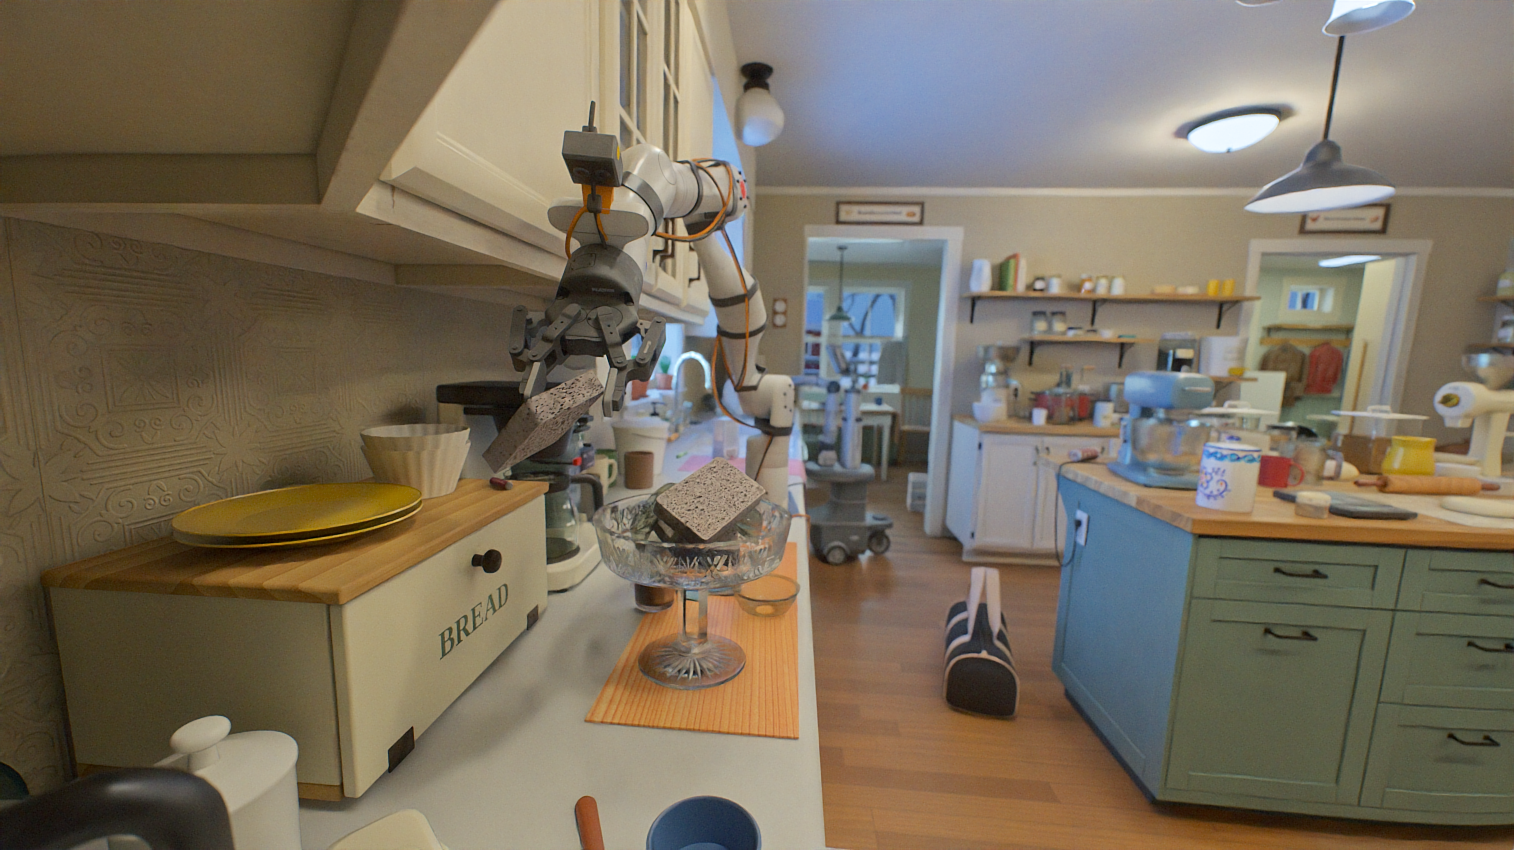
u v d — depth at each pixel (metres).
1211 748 1.564
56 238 0.461
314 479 0.719
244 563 0.468
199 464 0.578
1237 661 1.525
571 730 0.563
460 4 0.148
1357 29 1.268
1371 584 1.470
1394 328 3.802
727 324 1.058
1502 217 3.620
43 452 0.458
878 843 1.522
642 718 0.579
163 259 0.539
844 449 3.620
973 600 2.228
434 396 0.957
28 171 0.381
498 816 0.456
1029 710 2.122
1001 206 3.857
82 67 0.255
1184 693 1.543
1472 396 2.059
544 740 0.547
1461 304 3.708
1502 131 2.728
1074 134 2.892
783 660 0.699
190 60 0.247
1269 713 1.537
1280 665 1.517
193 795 0.232
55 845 0.202
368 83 0.198
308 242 0.678
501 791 0.482
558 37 0.647
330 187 0.323
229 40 0.230
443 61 0.178
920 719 2.054
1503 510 1.537
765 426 1.166
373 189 0.394
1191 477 1.805
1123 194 3.767
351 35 0.219
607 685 0.635
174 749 0.356
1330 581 1.478
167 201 0.375
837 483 3.604
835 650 2.528
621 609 0.833
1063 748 1.917
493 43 0.513
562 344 0.502
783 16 1.944
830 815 1.611
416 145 0.405
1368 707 1.507
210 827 0.236
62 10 0.209
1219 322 3.827
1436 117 2.619
